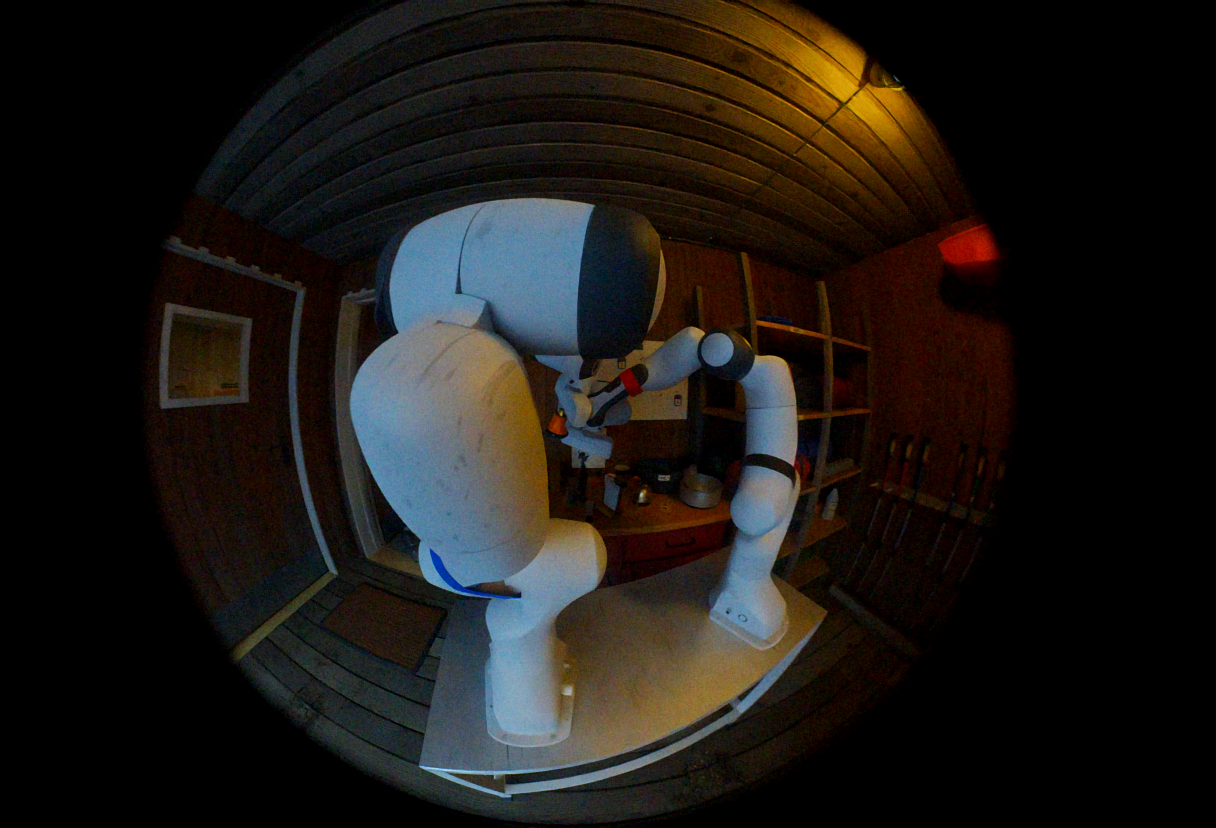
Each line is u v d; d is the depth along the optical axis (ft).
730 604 1.078
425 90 0.847
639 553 2.235
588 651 0.982
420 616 2.568
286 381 2.472
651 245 0.309
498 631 0.665
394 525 4.700
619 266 0.301
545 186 2.447
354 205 1.938
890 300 1.882
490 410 0.264
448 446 0.232
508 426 0.293
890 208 1.006
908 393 1.686
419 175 1.864
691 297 3.622
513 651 0.644
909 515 1.258
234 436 1.344
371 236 2.762
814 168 1.233
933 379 1.207
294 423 2.573
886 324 2.051
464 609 1.231
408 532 3.954
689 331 1.626
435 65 0.638
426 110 1.048
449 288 0.331
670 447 3.677
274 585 1.275
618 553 2.226
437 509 0.254
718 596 1.182
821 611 0.770
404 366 0.223
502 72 0.869
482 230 0.306
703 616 1.152
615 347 0.399
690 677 0.692
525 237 0.301
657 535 2.235
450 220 0.324
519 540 0.393
